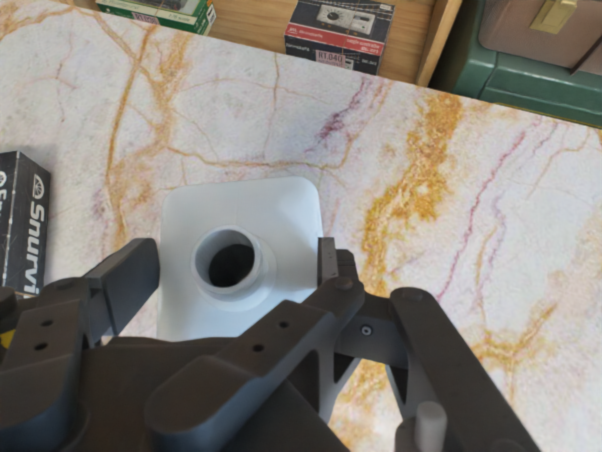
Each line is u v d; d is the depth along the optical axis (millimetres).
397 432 69
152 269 150
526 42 484
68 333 79
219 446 58
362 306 106
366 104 397
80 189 368
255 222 156
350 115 393
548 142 379
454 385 70
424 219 352
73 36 435
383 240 346
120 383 73
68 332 79
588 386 302
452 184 364
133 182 370
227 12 892
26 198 328
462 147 378
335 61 775
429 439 64
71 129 392
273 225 155
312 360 87
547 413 296
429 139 382
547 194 359
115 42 431
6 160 324
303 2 778
